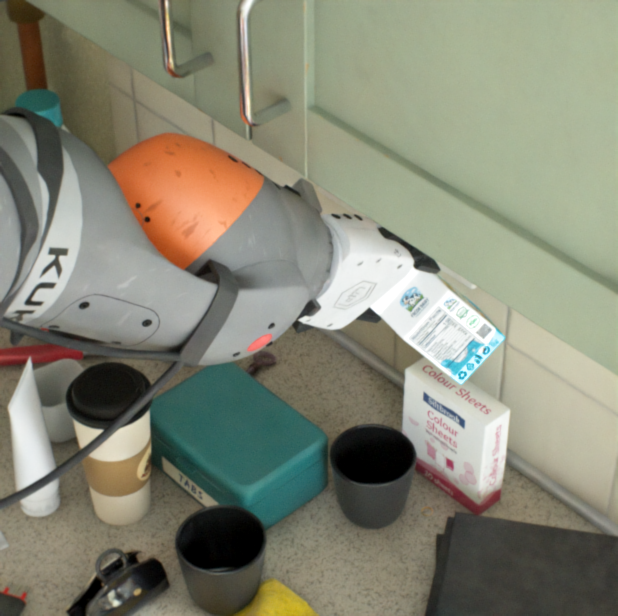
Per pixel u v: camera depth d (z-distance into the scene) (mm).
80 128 2056
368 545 1569
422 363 1578
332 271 1266
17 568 1549
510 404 1613
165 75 1209
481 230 1006
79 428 1503
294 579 1537
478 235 1011
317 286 1227
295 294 1122
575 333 984
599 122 894
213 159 1119
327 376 1754
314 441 1573
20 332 989
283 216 1140
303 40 1055
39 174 964
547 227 969
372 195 1078
